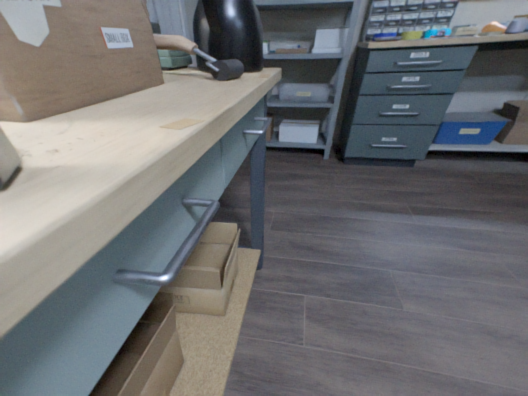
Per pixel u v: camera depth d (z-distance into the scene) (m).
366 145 1.973
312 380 0.798
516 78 2.123
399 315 0.974
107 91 0.316
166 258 0.272
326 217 1.494
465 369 0.838
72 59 0.269
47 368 0.159
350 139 1.964
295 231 1.380
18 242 0.096
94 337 0.190
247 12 0.569
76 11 0.276
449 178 1.924
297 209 1.566
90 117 0.249
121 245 0.200
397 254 1.239
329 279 1.105
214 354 0.726
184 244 0.223
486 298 1.049
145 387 0.541
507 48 1.974
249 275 0.951
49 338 0.156
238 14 0.562
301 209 1.566
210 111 0.280
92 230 0.123
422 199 1.671
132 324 0.231
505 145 2.011
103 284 0.189
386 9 1.901
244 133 0.528
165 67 0.635
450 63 1.641
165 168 0.178
